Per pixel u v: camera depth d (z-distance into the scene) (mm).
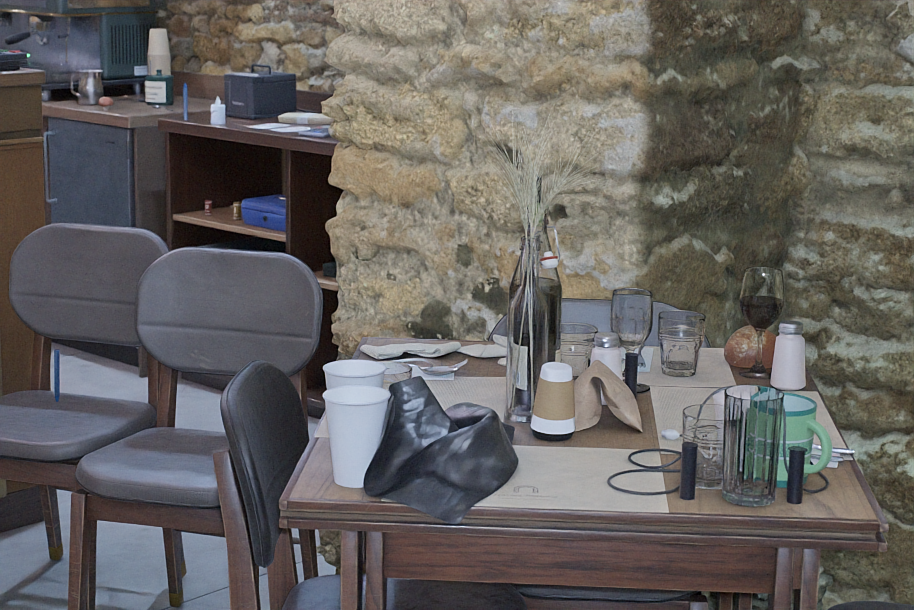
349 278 3757
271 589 2911
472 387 2799
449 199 3573
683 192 3413
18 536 4406
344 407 2261
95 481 3421
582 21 3327
